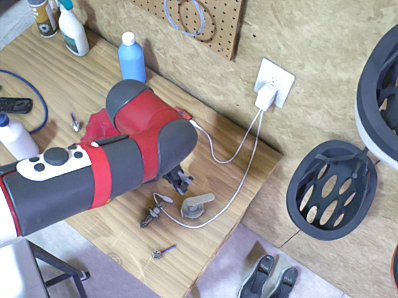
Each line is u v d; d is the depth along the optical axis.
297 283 1.830
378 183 0.982
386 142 0.448
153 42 1.093
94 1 1.100
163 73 1.201
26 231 0.419
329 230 0.843
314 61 0.788
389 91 0.580
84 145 0.475
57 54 1.182
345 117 0.865
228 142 1.131
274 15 0.753
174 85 1.191
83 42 1.145
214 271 1.801
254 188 1.081
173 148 0.555
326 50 0.745
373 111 0.464
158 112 0.589
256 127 1.127
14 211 0.398
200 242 0.994
